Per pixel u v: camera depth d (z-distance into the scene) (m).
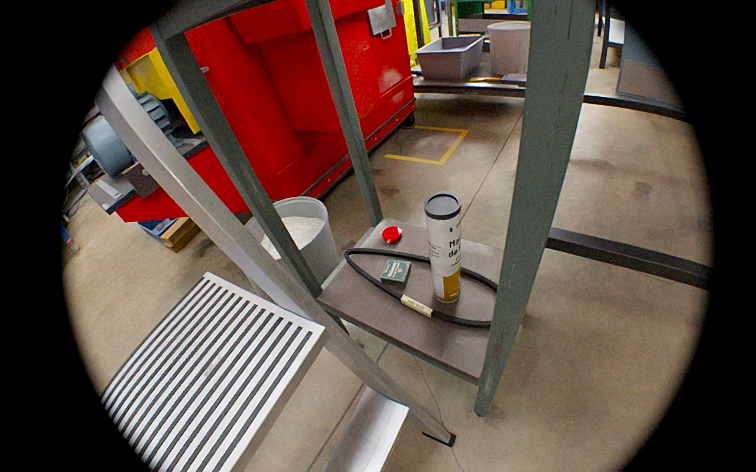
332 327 0.363
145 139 0.215
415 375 0.714
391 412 0.458
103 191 0.804
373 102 0.964
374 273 0.661
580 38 0.113
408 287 0.616
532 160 0.168
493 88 1.454
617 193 1.024
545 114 0.146
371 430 0.443
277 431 0.669
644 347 0.635
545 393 0.623
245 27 0.671
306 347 0.318
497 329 0.322
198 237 1.328
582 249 0.639
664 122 1.330
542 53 0.127
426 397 0.672
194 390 0.300
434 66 1.615
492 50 1.529
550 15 0.113
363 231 1.135
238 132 0.916
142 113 0.212
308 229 0.904
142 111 0.211
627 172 1.098
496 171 1.254
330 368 0.767
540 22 0.118
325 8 0.447
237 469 0.245
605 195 1.029
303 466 0.605
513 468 0.534
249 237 0.286
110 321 1.039
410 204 1.201
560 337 0.707
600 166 1.155
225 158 0.389
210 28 0.666
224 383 0.302
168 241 1.233
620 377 0.604
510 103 1.736
